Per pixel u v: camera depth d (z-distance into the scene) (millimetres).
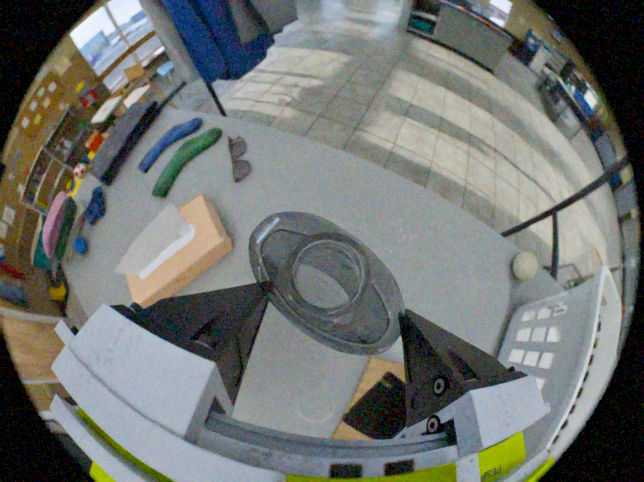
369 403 298
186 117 518
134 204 448
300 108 1584
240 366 66
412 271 375
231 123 490
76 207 409
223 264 395
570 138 1503
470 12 1226
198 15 291
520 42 1902
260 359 347
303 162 443
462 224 393
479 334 332
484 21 1084
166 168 453
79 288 393
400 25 2090
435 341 71
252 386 333
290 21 462
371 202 413
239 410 318
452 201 1318
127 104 1089
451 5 1170
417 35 2115
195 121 484
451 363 56
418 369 70
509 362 258
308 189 426
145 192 454
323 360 343
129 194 459
